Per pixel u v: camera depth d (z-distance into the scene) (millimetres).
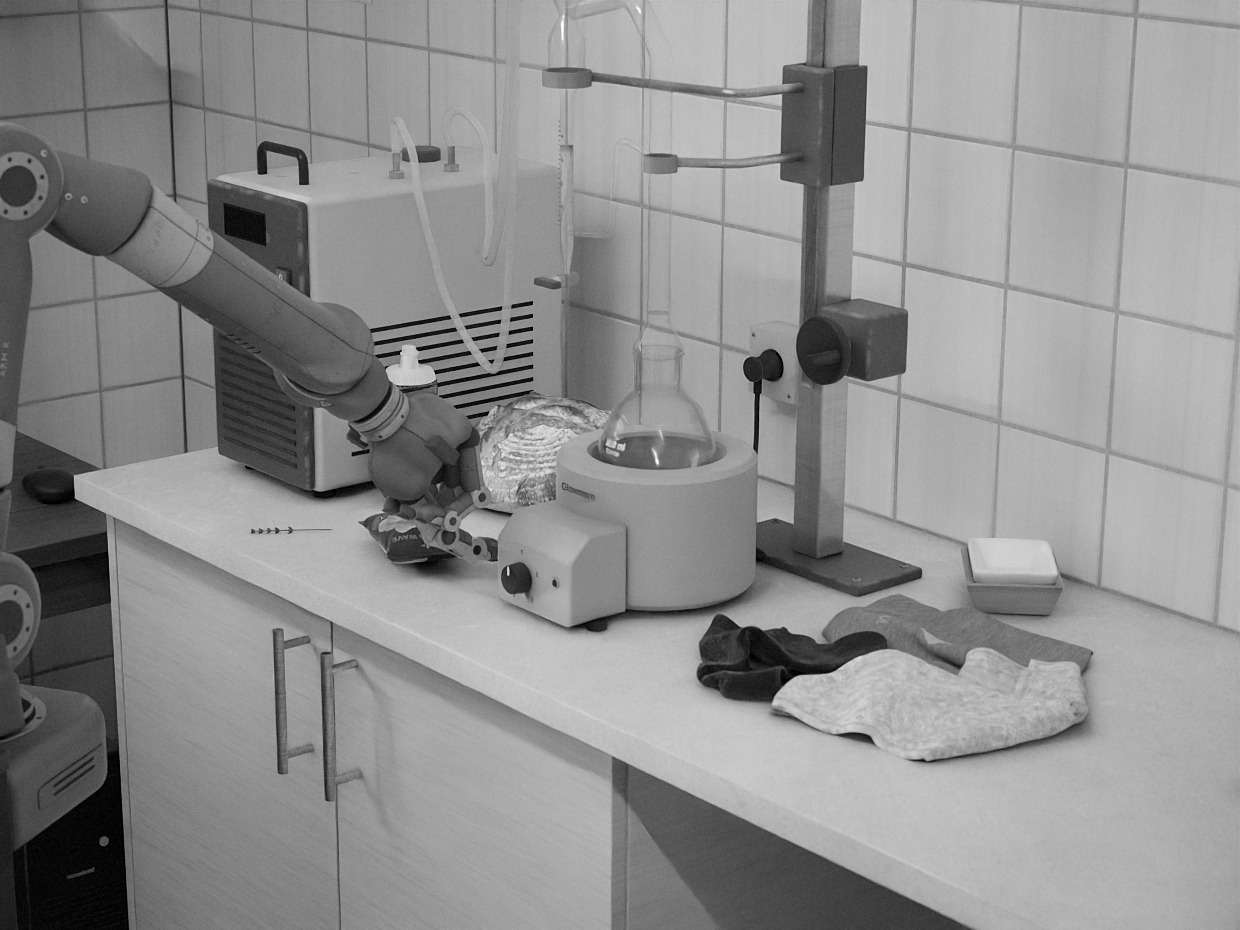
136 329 3985
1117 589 2606
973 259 2680
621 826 2358
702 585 2524
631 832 2366
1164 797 2109
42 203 2153
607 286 3170
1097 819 2065
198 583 2889
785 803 2092
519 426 2857
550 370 3074
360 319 2430
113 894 3612
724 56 2927
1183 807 2090
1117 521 2589
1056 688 2295
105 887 3601
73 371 3928
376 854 2689
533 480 2817
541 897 2461
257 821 2882
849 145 2550
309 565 2681
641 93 3054
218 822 2956
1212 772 2161
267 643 2790
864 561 2669
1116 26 2476
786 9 2831
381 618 2523
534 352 3051
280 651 2692
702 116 2974
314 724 2742
